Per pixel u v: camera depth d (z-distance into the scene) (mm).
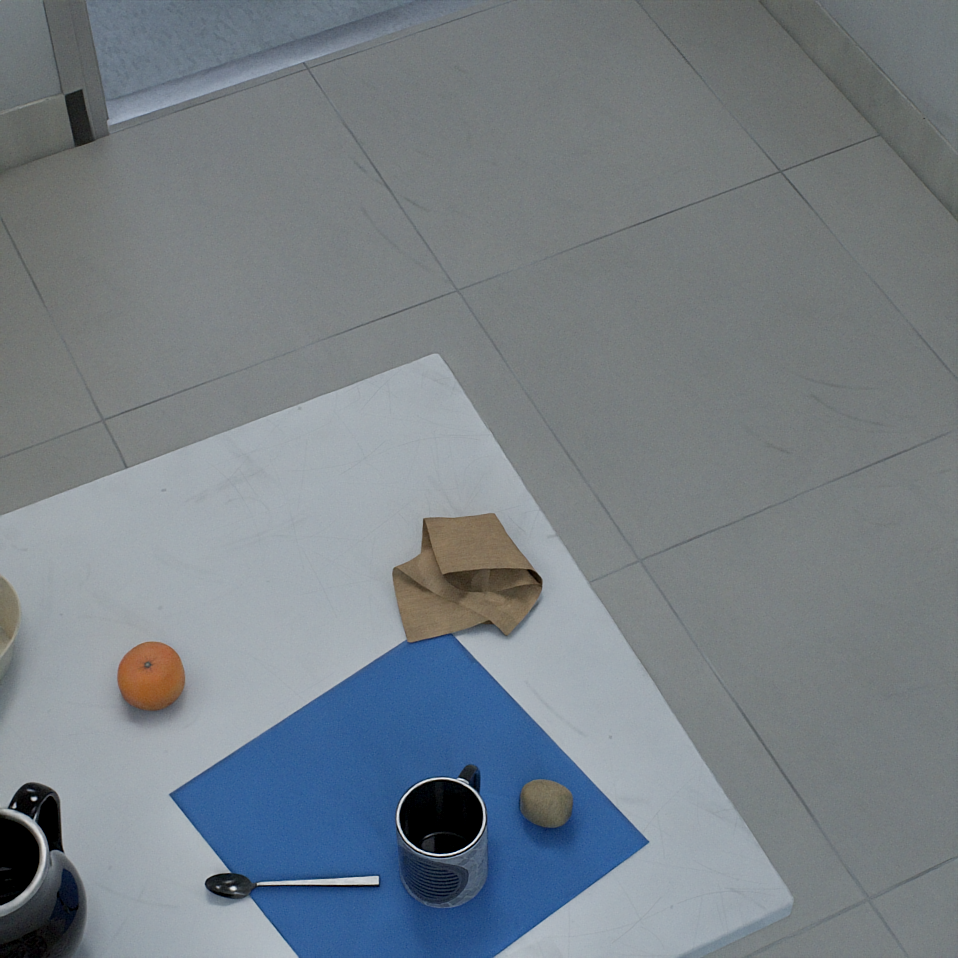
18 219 3556
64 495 2257
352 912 1949
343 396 2337
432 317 3403
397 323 3396
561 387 3307
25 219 3556
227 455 2288
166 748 2061
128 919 1949
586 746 2055
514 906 1949
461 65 3780
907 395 3286
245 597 2171
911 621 3024
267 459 2283
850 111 3688
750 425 3253
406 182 3597
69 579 2189
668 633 3017
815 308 3402
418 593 2165
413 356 3352
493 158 3630
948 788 2855
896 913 2743
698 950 1926
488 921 1940
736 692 2954
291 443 2297
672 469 3202
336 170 3618
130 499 2252
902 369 3319
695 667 2981
